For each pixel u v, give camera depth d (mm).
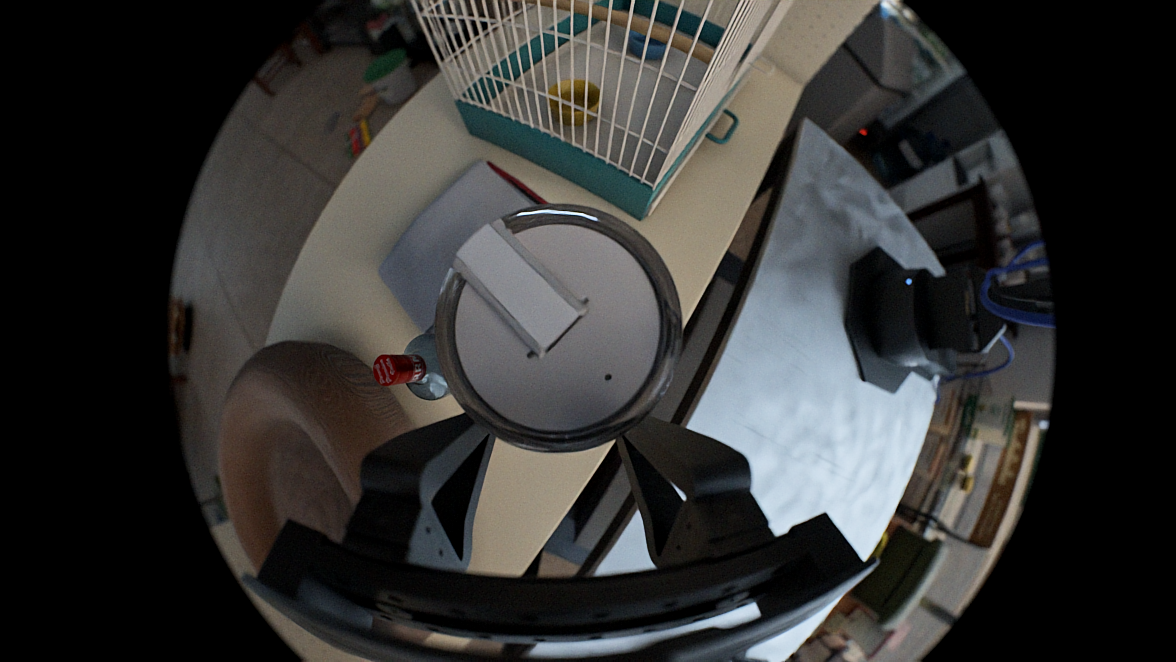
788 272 300
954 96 576
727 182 296
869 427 306
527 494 262
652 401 102
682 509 74
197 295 731
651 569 54
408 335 257
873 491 305
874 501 305
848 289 309
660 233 285
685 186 291
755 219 1097
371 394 194
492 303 95
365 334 252
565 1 118
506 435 97
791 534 60
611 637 55
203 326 745
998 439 353
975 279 157
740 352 290
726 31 74
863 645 400
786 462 290
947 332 203
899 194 1071
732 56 119
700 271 287
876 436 307
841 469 299
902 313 245
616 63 284
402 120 263
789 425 292
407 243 245
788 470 290
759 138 306
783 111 315
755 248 335
